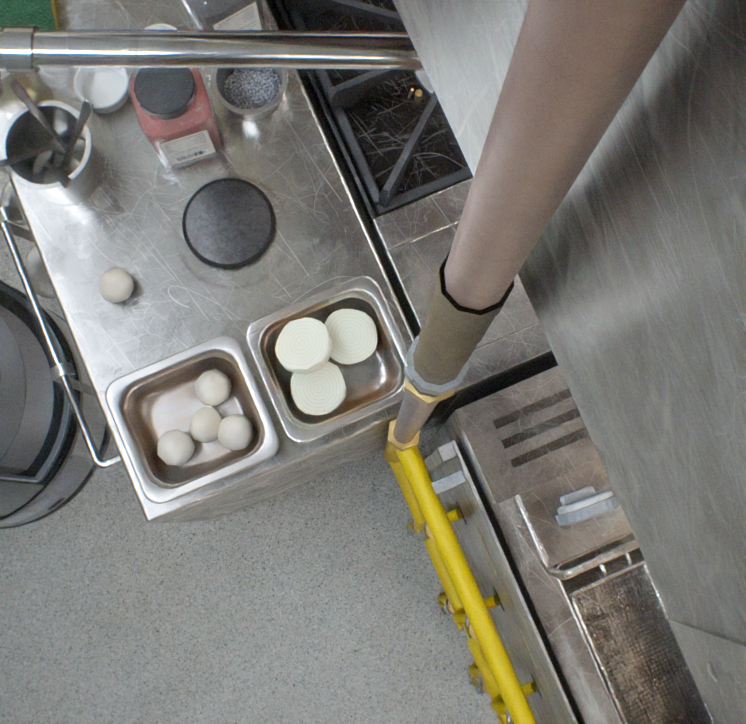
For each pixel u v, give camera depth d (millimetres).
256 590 2474
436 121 1703
